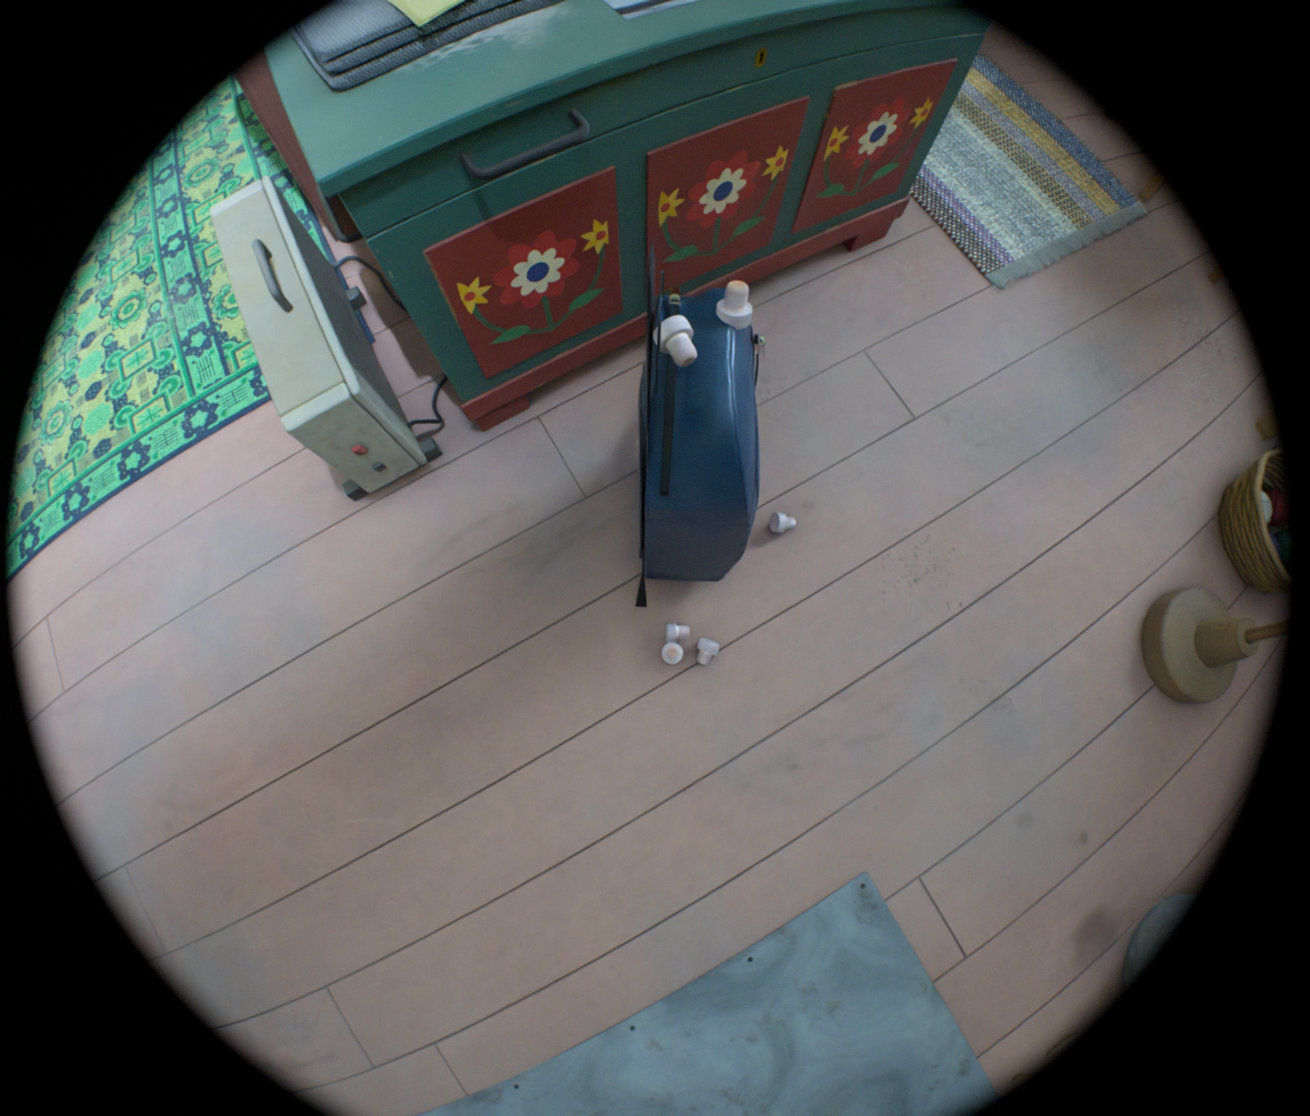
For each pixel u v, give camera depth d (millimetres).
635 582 838
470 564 843
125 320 943
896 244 990
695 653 815
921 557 852
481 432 893
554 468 879
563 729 789
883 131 702
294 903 726
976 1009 699
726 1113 666
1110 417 915
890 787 774
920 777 777
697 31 447
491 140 463
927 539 859
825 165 716
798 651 818
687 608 831
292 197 1006
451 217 515
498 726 789
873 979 710
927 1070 676
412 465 808
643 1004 705
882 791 773
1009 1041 684
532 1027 695
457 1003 701
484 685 802
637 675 807
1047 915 729
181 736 776
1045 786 773
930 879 744
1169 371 943
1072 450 899
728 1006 703
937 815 765
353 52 400
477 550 848
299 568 838
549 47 438
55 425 892
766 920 732
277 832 748
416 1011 696
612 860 749
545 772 776
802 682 807
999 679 810
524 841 754
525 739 786
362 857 745
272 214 669
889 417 906
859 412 907
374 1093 663
